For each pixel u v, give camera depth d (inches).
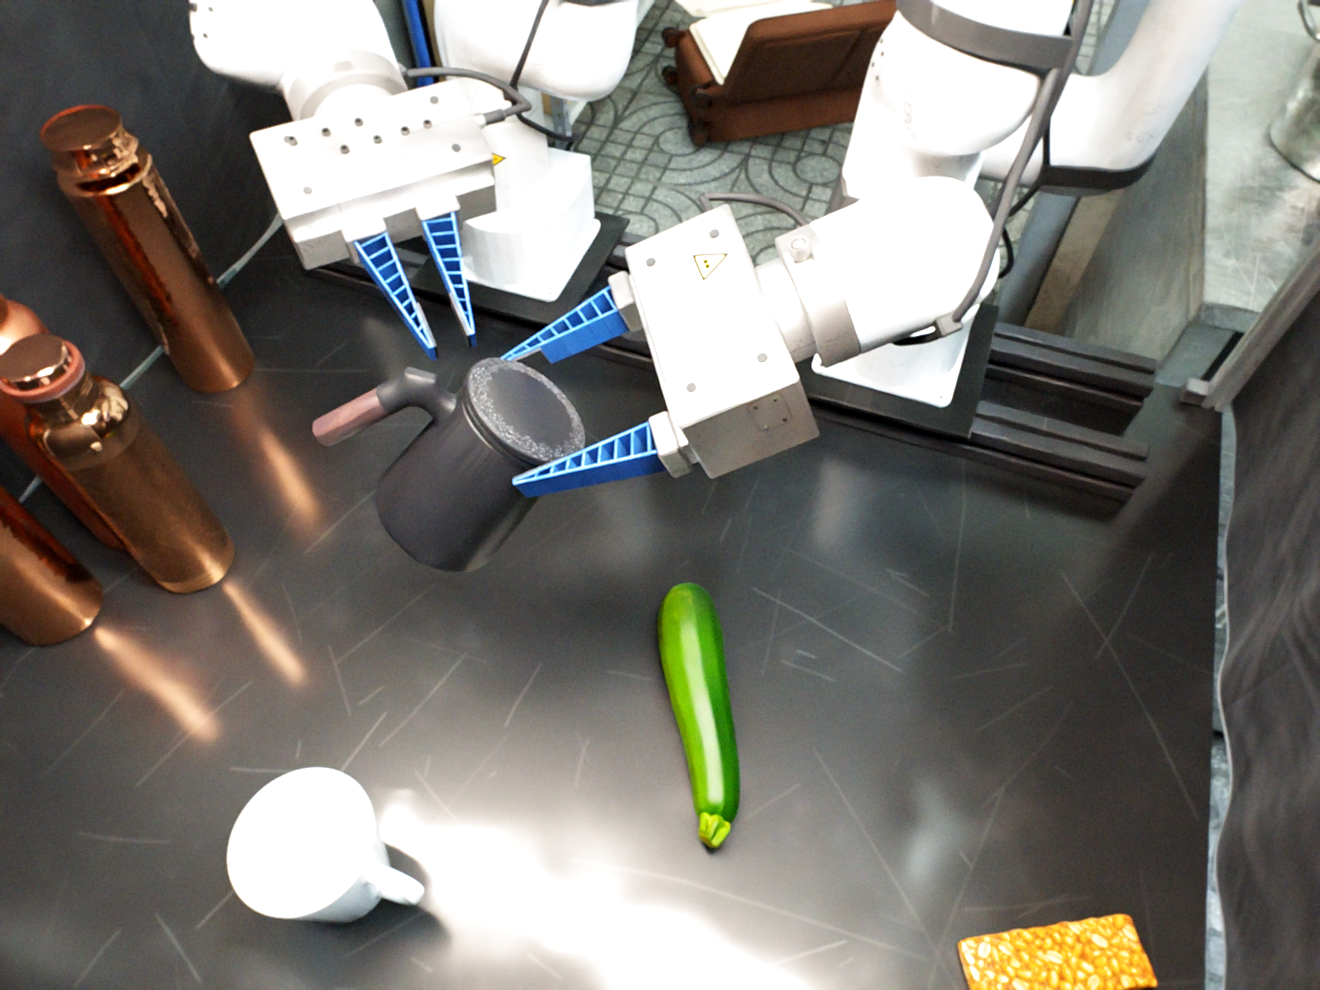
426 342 21.94
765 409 18.54
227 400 36.16
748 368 18.46
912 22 17.39
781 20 83.28
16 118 29.43
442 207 22.98
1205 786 27.06
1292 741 24.44
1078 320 58.07
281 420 35.54
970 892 25.46
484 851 26.25
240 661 29.73
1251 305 35.36
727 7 104.96
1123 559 31.51
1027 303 68.51
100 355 35.21
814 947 24.72
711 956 24.62
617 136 102.86
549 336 22.19
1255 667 26.84
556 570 31.54
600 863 26.02
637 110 105.69
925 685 28.97
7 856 26.35
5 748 28.17
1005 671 29.21
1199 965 24.37
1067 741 27.88
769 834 26.42
